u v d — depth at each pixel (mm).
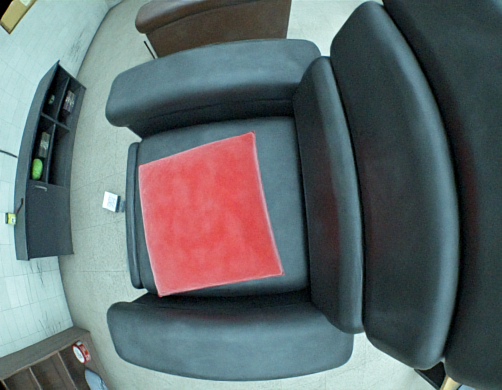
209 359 346
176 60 423
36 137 745
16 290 391
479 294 84
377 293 240
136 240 563
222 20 643
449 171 142
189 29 637
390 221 224
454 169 140
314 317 373
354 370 903
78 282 952
